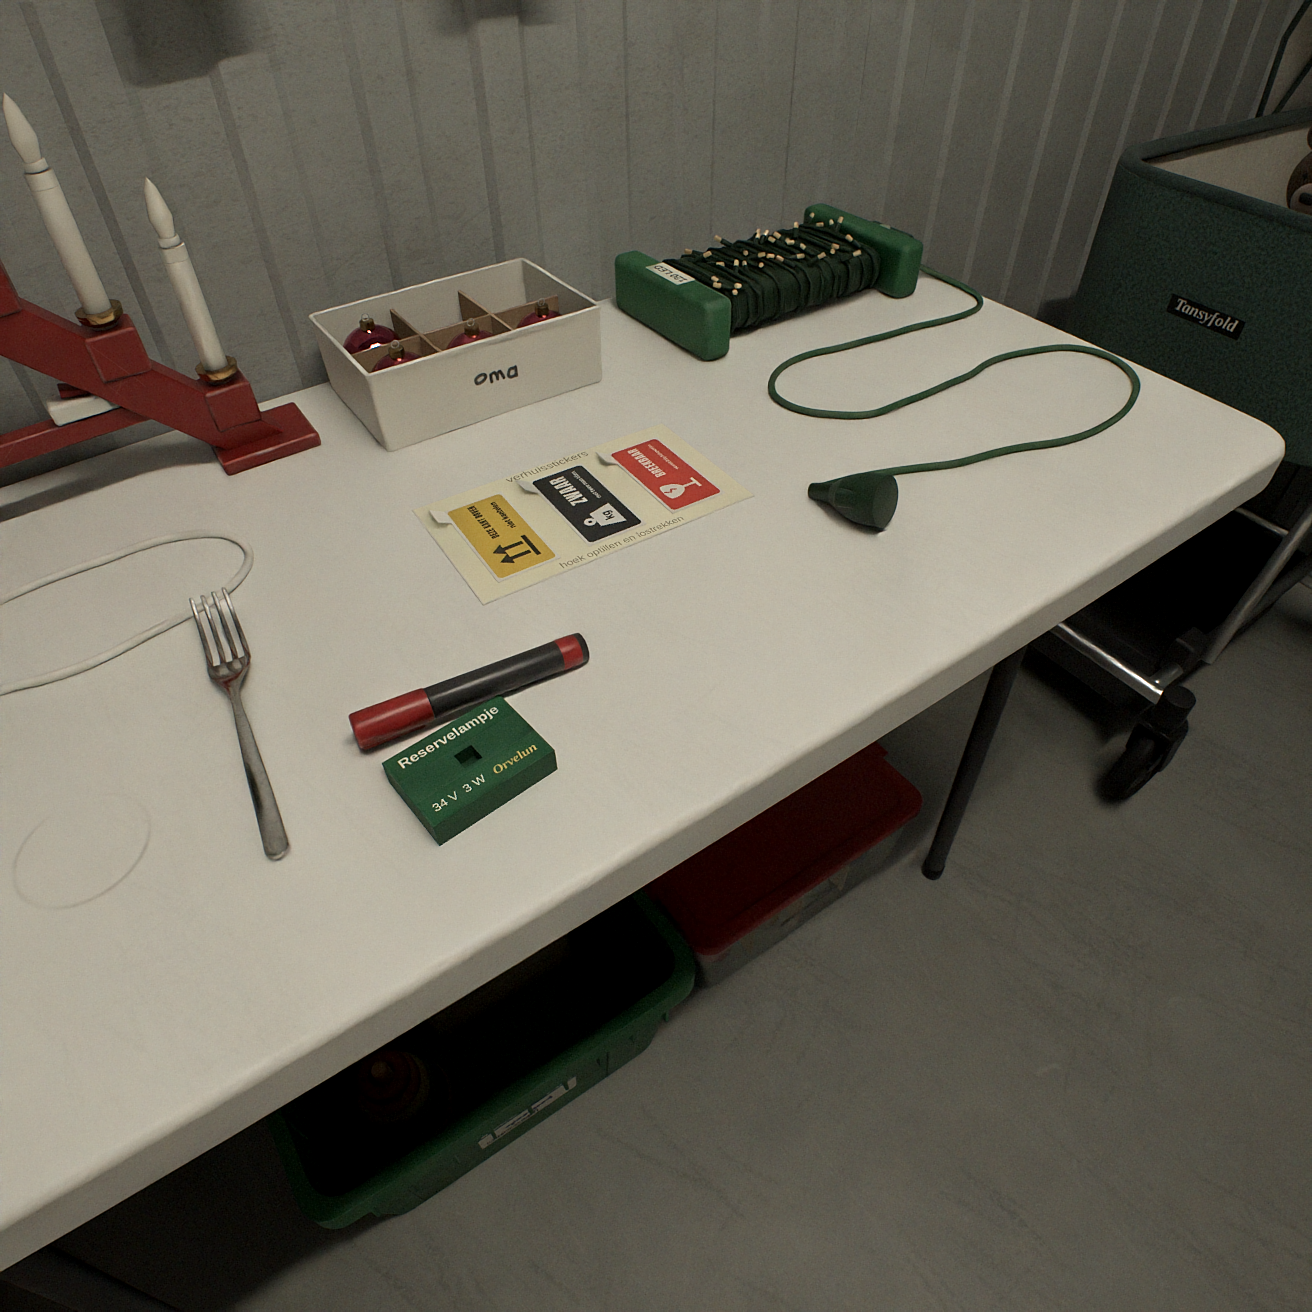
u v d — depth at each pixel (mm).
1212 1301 844
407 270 720
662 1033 1063
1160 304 961
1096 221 1262
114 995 351
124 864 396
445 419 656
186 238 614
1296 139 1188
